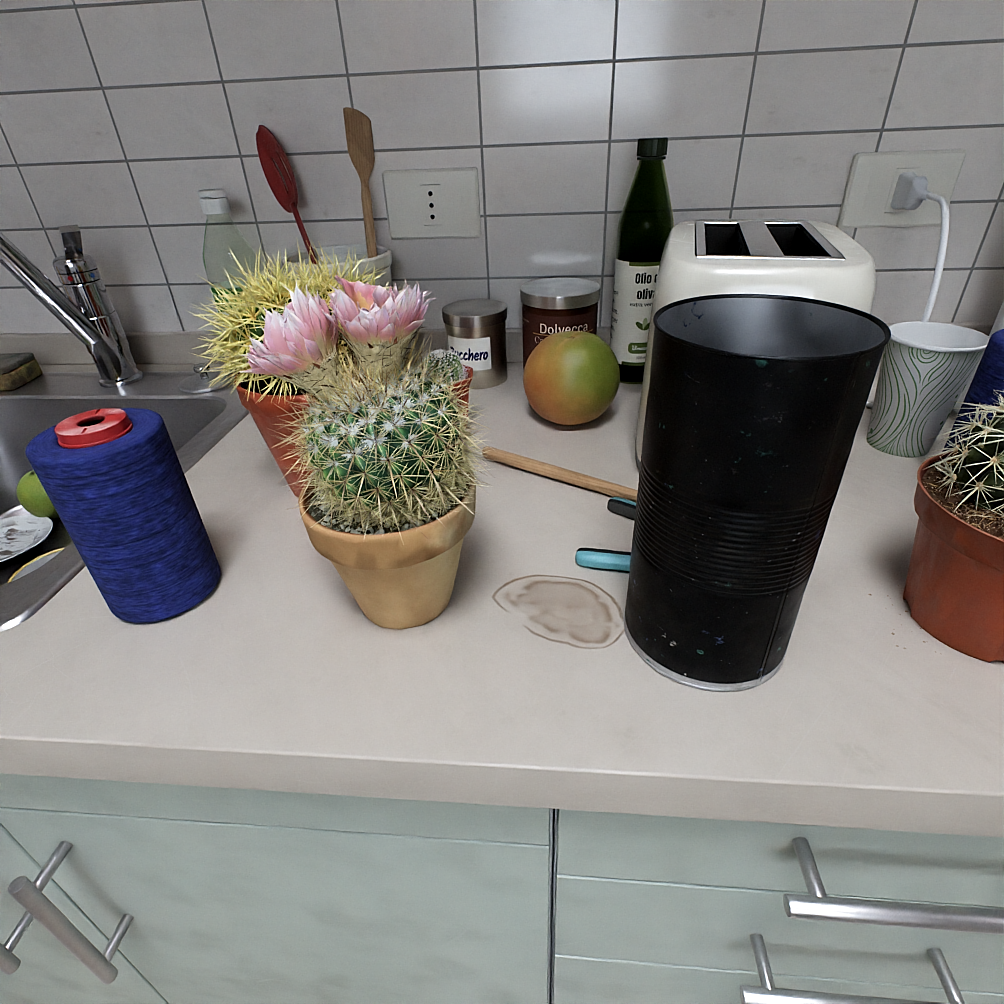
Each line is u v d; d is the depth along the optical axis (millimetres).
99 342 750
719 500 272
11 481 821
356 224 748
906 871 379
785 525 274
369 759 310
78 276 710
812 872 350
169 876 477
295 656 371
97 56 673
